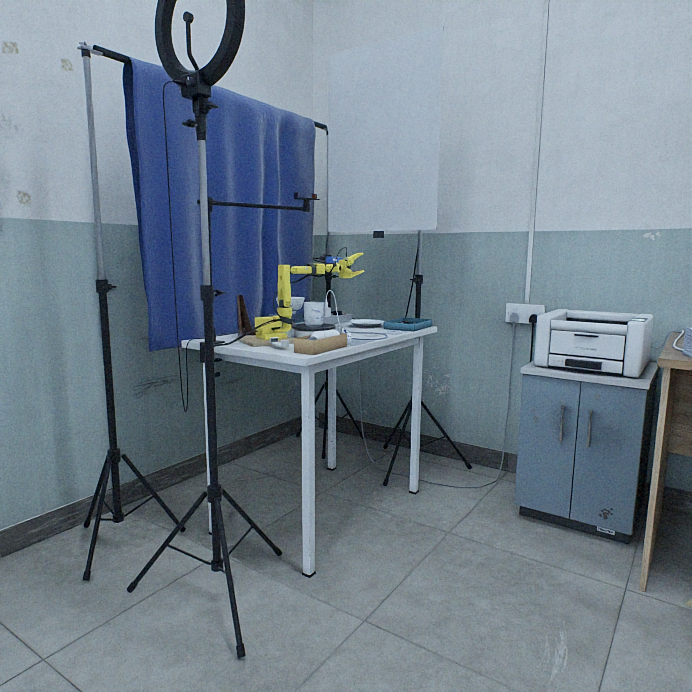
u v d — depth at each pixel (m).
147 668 1.338
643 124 2.077
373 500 2.268
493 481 2.454
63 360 1.932
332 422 2.538
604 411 1.871
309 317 1.897
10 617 1.521
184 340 1.835
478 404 2.624
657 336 2.147
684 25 1.962
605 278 2.226
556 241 2.316
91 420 2.046
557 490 2.002
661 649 1.417
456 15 2.428
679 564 1.811
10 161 1.722
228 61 1.296
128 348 2.146
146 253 1.826
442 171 2.567
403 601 1.606
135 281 2.141
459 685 1.292
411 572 1.756
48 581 1.690
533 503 2.062
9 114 1.706
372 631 1.476
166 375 2.313
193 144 1.936
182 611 1.553
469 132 2.467
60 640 1.433
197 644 1.422
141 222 1.872
